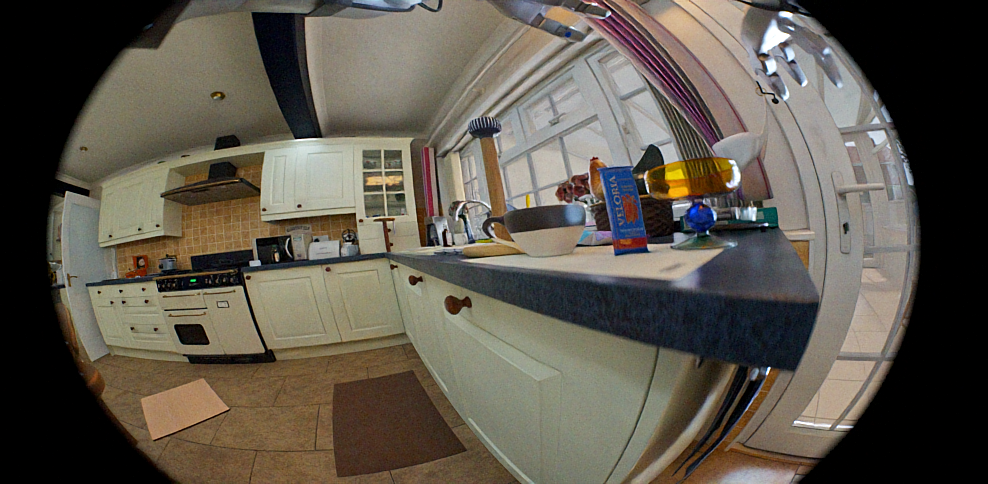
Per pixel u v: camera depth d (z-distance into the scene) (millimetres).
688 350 77
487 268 246
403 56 1068
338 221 2003
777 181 320
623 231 219
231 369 954
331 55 880
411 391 1028
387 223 1908
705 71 287
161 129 657
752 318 54
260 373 1011
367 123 1921
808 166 209
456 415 822
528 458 276
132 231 719
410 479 402
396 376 1191
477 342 387
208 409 444
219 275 1066
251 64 658
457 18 767
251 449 329
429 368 1015
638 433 114
